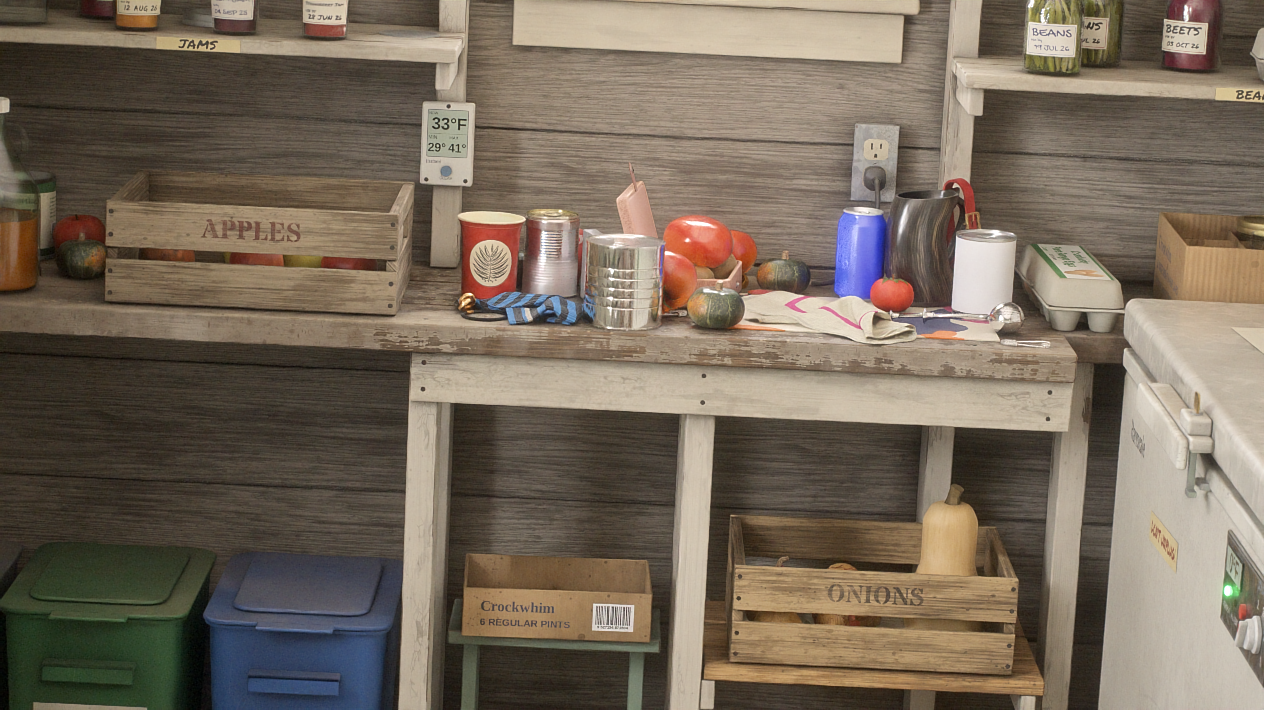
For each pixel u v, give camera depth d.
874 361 4.126
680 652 4.252
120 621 4.207
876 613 4.252
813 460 4.657
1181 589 3.731
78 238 4.379
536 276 4.323
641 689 4.456
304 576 4.422
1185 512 3.729
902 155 4.566
